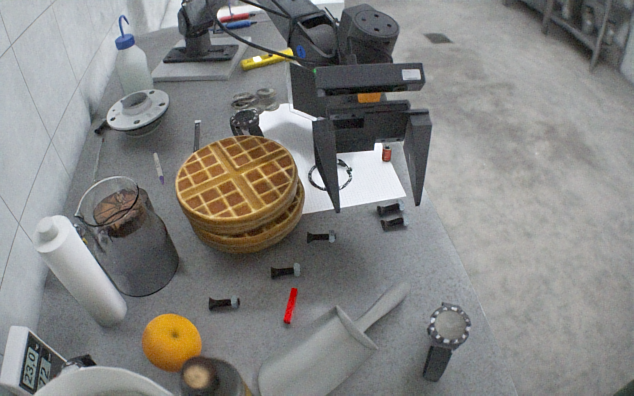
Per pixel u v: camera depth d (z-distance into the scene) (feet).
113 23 3.417
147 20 4.821
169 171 2.308
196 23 2.804
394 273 1.742
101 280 1.471
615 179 5.991
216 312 1.654
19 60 1.723
